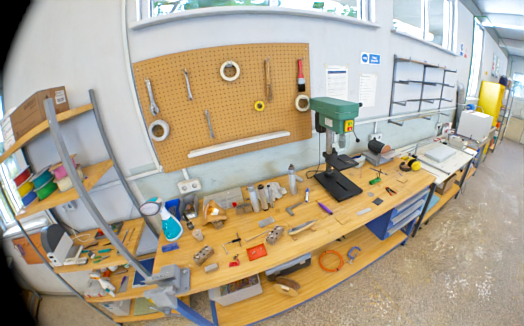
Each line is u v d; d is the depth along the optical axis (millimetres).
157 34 652
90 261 523
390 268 1471
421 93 1868
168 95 804
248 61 948
